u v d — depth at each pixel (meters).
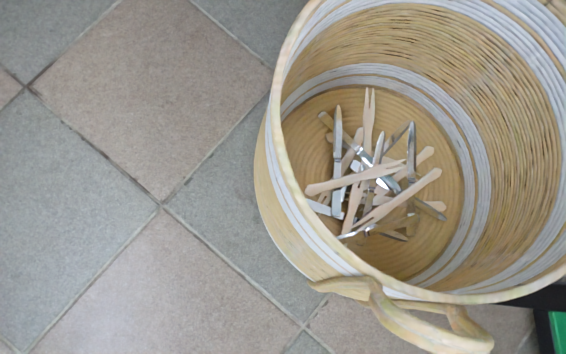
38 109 0.859
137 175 0.856
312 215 0.470
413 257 0.872
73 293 0.807
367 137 0.881
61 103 0.866
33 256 0.812
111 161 0.858
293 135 0.891
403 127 0.899
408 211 0.865
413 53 0.792
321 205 0.858
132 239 0.835
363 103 0.917
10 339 0.784
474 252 0.772
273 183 0.570
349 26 0.673
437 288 0.688
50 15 0.895
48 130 0.854
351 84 0.913
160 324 0.813
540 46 0.610
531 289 0.479
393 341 0.849
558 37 0.579
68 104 0.867
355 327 0.846
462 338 0.352
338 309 0.849
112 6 0.913
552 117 0.641
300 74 0.764
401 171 0.884
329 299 0.851
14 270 0.804
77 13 0.901
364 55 0.806
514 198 0.731
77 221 0.830
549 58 0.609
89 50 0.890
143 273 0.825
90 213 0.835
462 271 0.739
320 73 0.815
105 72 0.885
